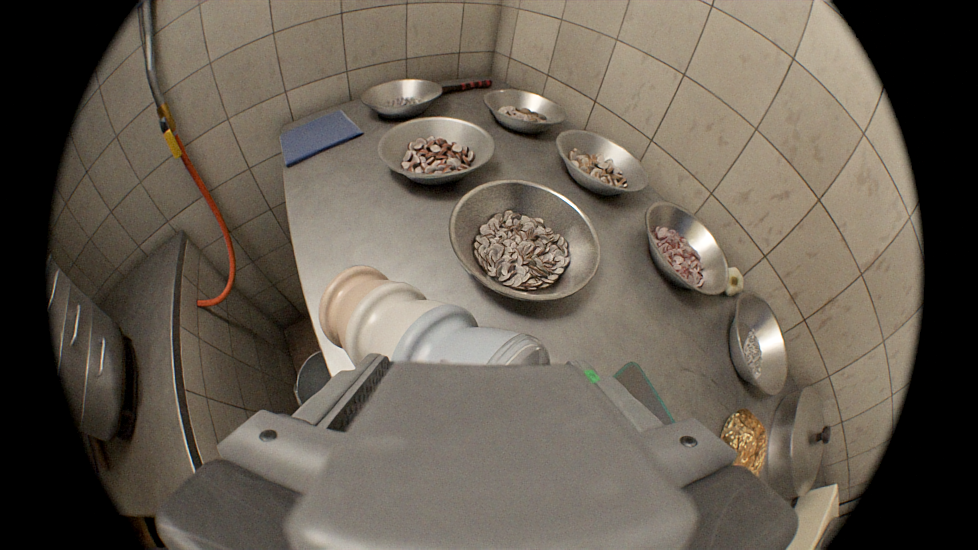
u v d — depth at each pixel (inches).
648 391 9.77
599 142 18.03
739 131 10.32
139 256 12.63
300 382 28.03
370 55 18.36
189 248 17.32
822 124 4.71
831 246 6.69
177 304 13.23
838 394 5.87
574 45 17.03
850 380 4.92
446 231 13.28
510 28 20.93
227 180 17.77
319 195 13.80
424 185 14.93
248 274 27.14
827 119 4.21
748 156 10.53
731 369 10.68
